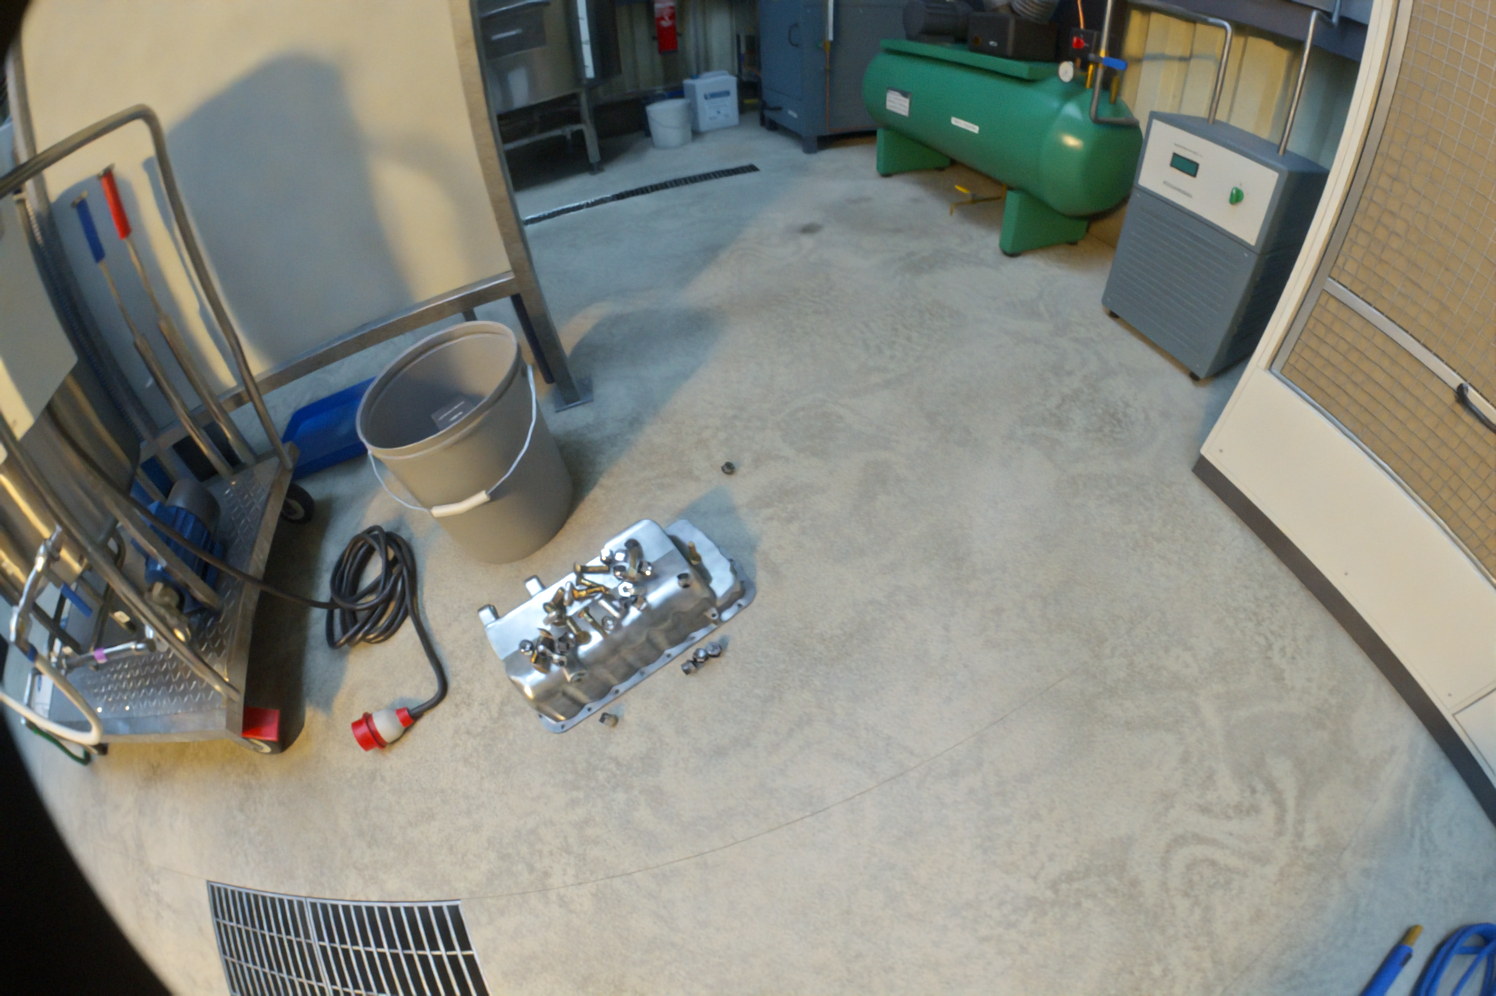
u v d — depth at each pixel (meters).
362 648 0.595
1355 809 0.422
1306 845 0.408
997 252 1.752
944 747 0.623
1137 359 1.314
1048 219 1.686
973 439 1.083
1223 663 0.684
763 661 0.717
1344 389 0.644
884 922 0.429
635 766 0.569
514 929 0.332
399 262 0.751
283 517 0.708
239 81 0.341
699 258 1.675
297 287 0.627
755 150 2.685
